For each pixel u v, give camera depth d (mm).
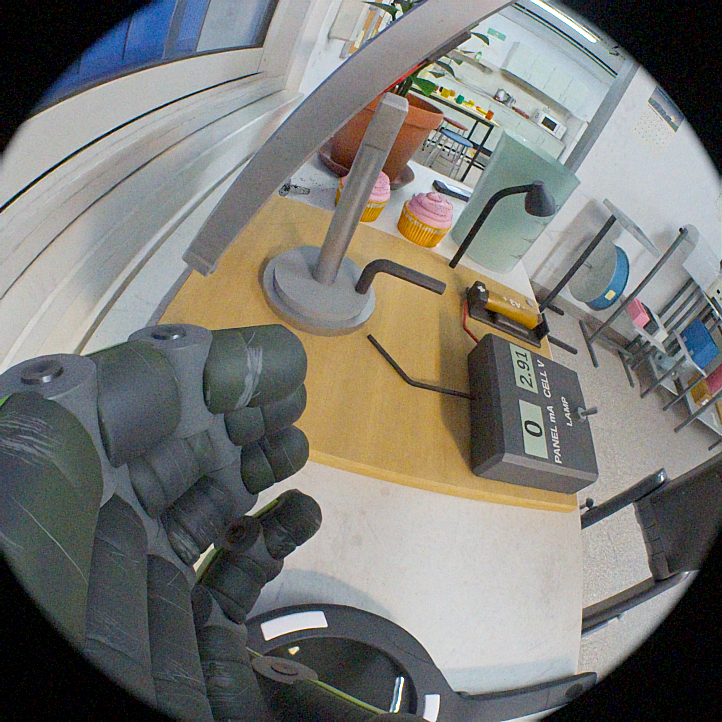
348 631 144
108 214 212
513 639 173
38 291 155
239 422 67
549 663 162
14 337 133
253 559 76
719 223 1421
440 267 373
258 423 69
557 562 221
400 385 258
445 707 122
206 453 60
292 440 86
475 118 2750
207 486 71
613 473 1555
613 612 484
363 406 237
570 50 3275
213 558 74
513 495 231
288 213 343
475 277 387
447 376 279
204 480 71
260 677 55
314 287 265
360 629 147
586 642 908
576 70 3518
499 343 270
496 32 3451
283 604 159
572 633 181
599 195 1683
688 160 1239
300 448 86
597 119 1361
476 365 275
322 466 218
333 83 79
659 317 2125
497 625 179
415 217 387
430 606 180
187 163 282
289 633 136
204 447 60
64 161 202
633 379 2264
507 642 171
